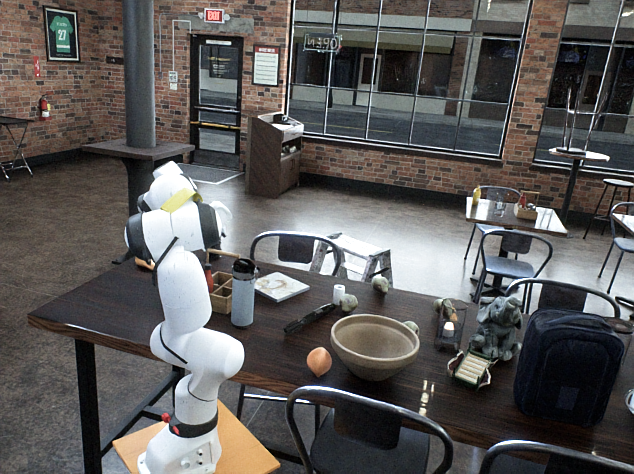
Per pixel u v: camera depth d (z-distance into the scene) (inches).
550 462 51.33
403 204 286.93
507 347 69.86
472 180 291.61
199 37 322.29
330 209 265.42
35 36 291.32
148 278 86.22
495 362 69.30
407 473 63.31
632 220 173.09
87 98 339.08
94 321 71.48
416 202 293.58
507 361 69.78
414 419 53.66
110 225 215.36
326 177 318.03
